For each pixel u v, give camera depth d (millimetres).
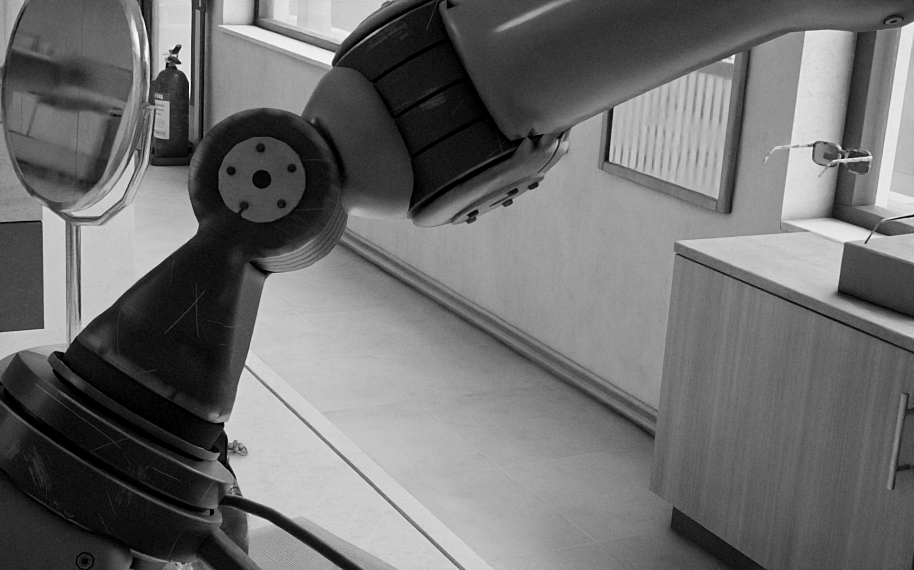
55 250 3067
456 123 349
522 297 3998
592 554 2813
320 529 896
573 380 3763
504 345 4066
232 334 349
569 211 3748
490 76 341
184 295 342
